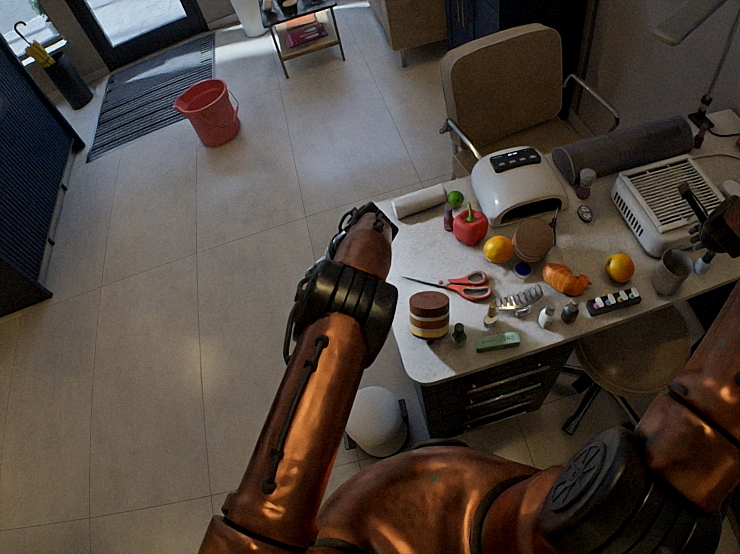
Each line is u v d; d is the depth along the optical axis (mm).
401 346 1010
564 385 1619
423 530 470
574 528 289
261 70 3092
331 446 384
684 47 1286
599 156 1092
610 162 1095
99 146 3060
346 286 450
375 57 2895
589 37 1814
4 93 2309
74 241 2586
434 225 1157
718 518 272
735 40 1064
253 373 1900
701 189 965
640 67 1560
